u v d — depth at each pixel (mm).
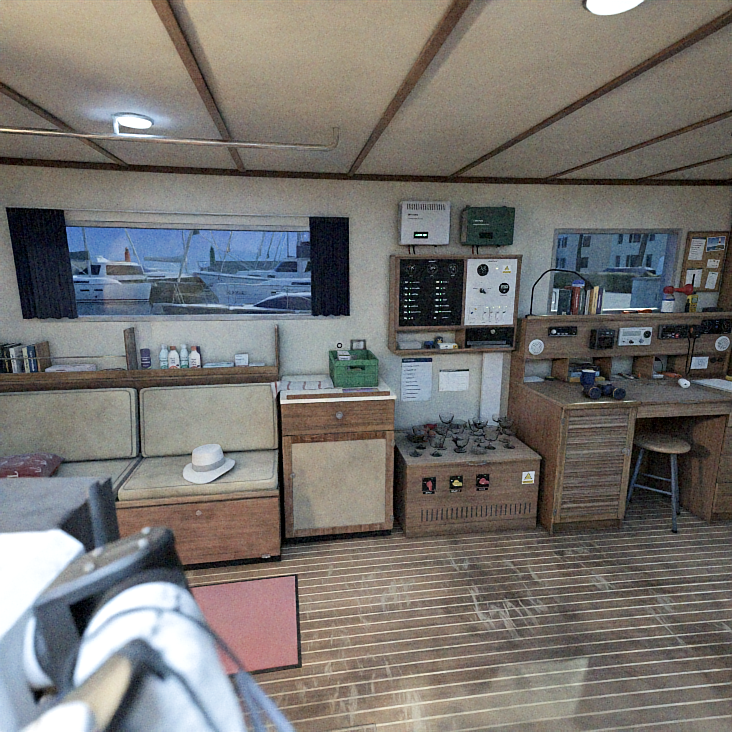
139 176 2612
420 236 2813
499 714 1670
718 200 3156
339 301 2868
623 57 1284
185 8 1040
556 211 3007
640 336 3060
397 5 1018
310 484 2537
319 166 2579
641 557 2559
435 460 2656
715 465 2850
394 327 2850
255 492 2349
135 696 233
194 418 2681
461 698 1725
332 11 1041
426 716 1658
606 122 1841
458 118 1762
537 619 2103
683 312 3290
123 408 2621
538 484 2765
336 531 2613
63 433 2582
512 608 2166
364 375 2658
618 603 2213
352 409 2480
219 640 341
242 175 2683
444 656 1902
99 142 2152
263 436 2732
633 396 2737
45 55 1290
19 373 2591
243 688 320
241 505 2338
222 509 2327
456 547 2620
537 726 1632
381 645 1952
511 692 1752
